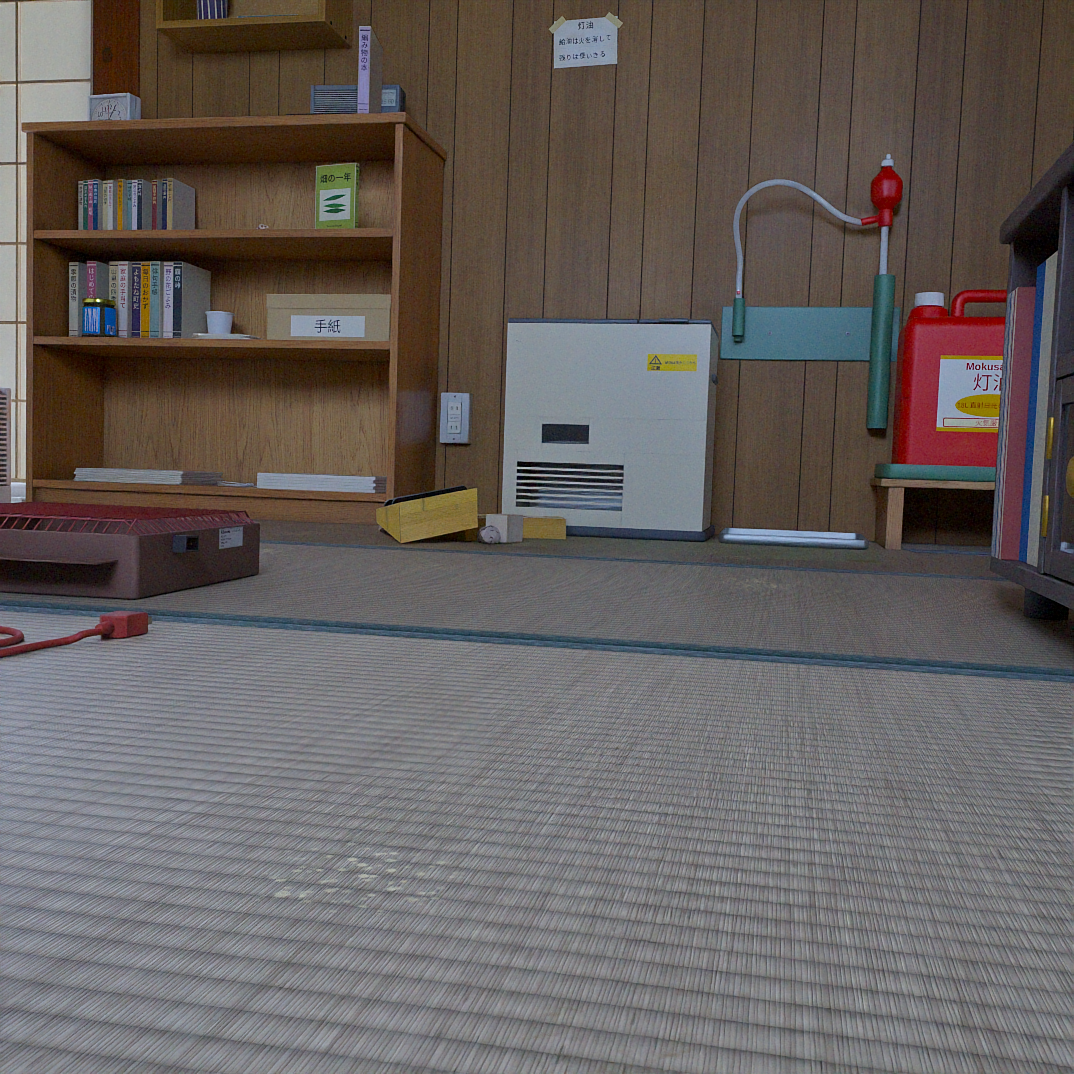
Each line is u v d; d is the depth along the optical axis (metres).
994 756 0.598
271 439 2.887
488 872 0.401
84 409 2.896
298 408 2.868
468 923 0.356
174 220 2.762
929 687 0.790
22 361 3.097
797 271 2.620
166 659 0.796
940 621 1.163
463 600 1.200
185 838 0.427
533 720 0.644
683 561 1.821
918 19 2.538
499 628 1.003
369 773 0.523
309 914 0.359
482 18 2.738
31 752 0.541
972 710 0.716
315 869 0.399
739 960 0.336
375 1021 0.292
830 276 2.606
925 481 2.283
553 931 0.353
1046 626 1.153
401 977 0.318
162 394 2.942
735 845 0.440
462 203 2.773
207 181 2.884
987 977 0.332
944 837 0.459
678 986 0.318
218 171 2.877
